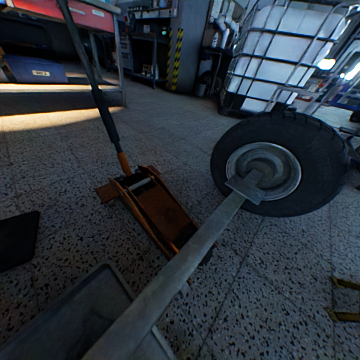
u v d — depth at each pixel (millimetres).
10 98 1403
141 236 529
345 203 870
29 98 1481
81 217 552
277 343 365
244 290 444
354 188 1026
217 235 301
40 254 439
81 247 471
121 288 401
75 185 671
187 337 350
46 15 1013
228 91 1902
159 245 450
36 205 563
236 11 2965
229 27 3090
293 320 405
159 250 499
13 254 406
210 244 284
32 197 588
